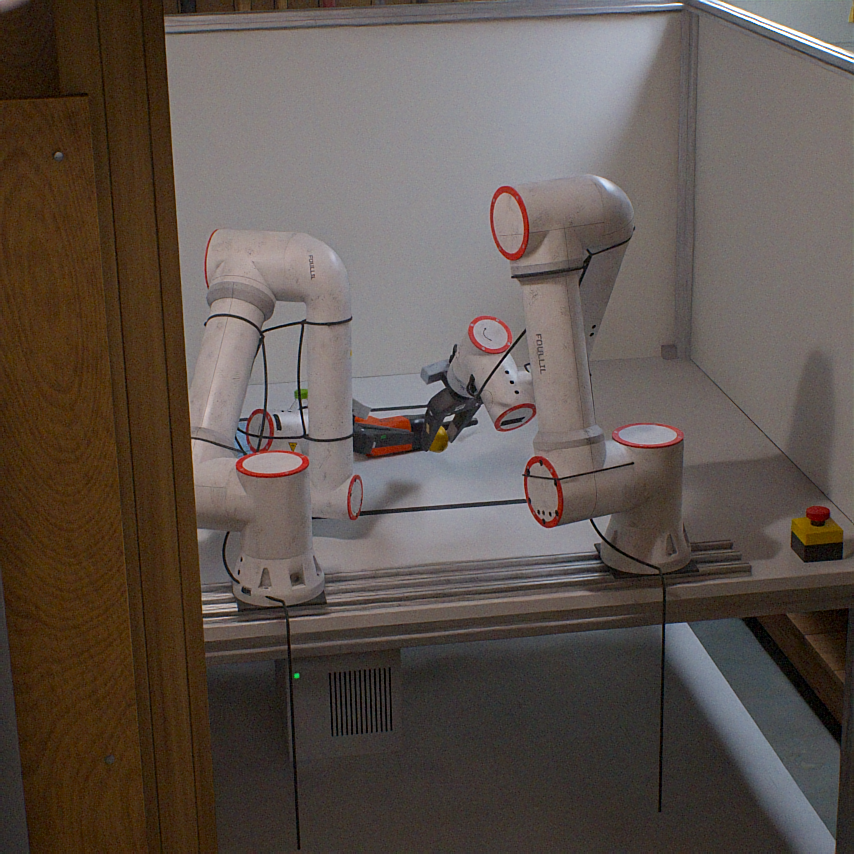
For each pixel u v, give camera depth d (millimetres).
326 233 4122
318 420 3283
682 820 3645
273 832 3636
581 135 4142
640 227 4230
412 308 4207
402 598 3093
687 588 3156
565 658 4303
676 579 3161
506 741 3950
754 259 3821
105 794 1898
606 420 3933
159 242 1749
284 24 3936
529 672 4242
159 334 1776
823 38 4820
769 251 3728
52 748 1872
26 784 1880
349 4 4570
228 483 3030
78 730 1871
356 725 3887
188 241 4080
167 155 1724
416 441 3766
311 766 3870
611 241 3079
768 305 3757
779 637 4722
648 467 3088
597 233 3035
